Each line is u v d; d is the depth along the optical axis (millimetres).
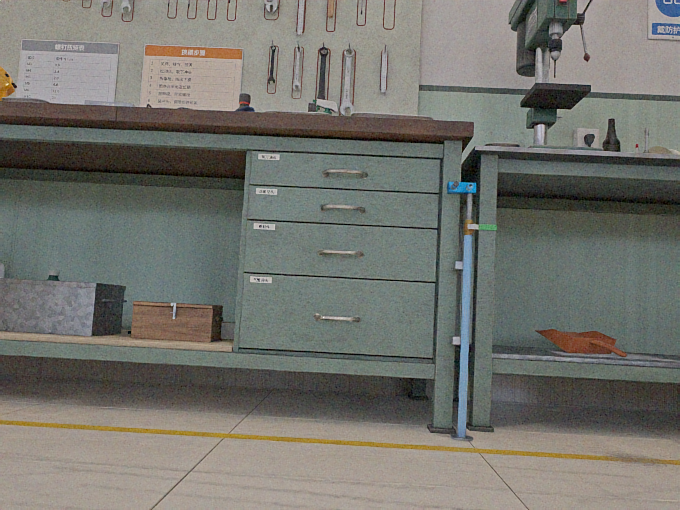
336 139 1725
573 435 1700
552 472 1273
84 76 2424
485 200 1749
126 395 1981
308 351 1726
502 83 2421
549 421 1913
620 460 1416
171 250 2392
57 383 2166
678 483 1238
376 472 1199
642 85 2407
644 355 2050
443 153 1714
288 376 2335
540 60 2096
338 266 1696
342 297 1688
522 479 1204
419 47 2406
